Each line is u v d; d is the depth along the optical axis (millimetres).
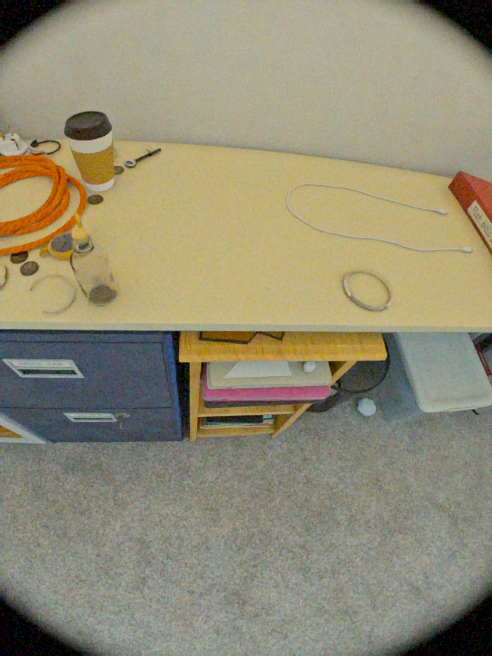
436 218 579
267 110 552
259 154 600
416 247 521
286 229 495
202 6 405
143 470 935
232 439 1021
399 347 1006
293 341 458
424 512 972
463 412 1187
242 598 793
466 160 651
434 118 570
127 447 962
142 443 975
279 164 591
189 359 427
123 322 370
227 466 976
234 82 507
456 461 1078
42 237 420
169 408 682
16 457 891
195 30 434
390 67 491
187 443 995
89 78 475
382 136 604
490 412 1203
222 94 523
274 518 915
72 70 460
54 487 869
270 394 524
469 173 681
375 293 451
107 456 939
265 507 928
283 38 452
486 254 547
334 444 1058
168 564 814
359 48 465
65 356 443
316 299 430
